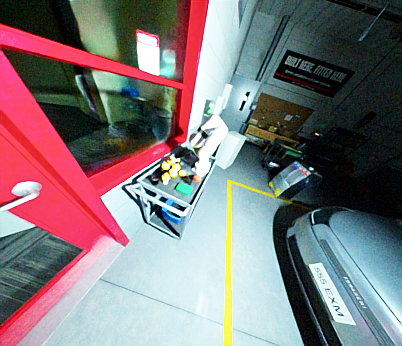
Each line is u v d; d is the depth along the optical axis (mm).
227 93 2286
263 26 3149
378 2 1996
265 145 4812
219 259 1176
